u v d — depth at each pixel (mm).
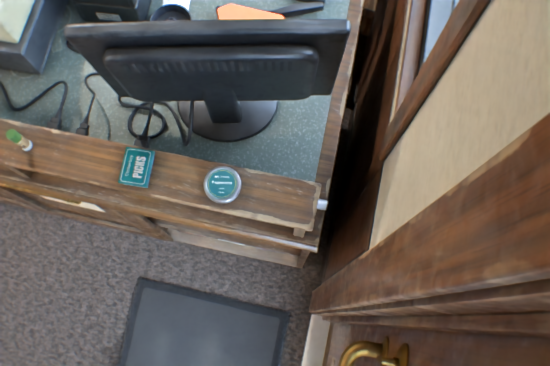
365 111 1531
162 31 735
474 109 449
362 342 866
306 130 1071
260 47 765
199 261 1926
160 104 1091
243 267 1918
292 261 1811
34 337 1867
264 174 918
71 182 1056
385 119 1043
